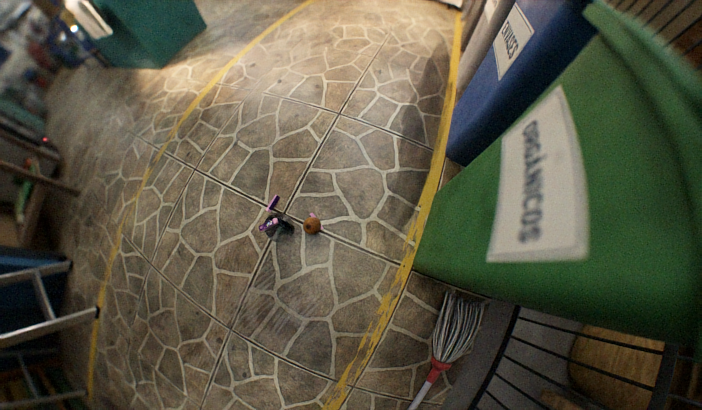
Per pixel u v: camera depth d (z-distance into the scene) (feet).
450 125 2.321
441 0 3.848
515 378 1.373
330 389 1.512
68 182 2.283
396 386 1.504
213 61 2.895
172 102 2.629
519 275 0.532
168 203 2.097
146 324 1.631
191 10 2.751
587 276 0.262
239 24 3.325
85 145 2.551
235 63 2.817
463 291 1.782
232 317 1.735
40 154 1.685
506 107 1.150
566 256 0.347
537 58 0.693
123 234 1.970
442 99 2.500
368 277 1.862
